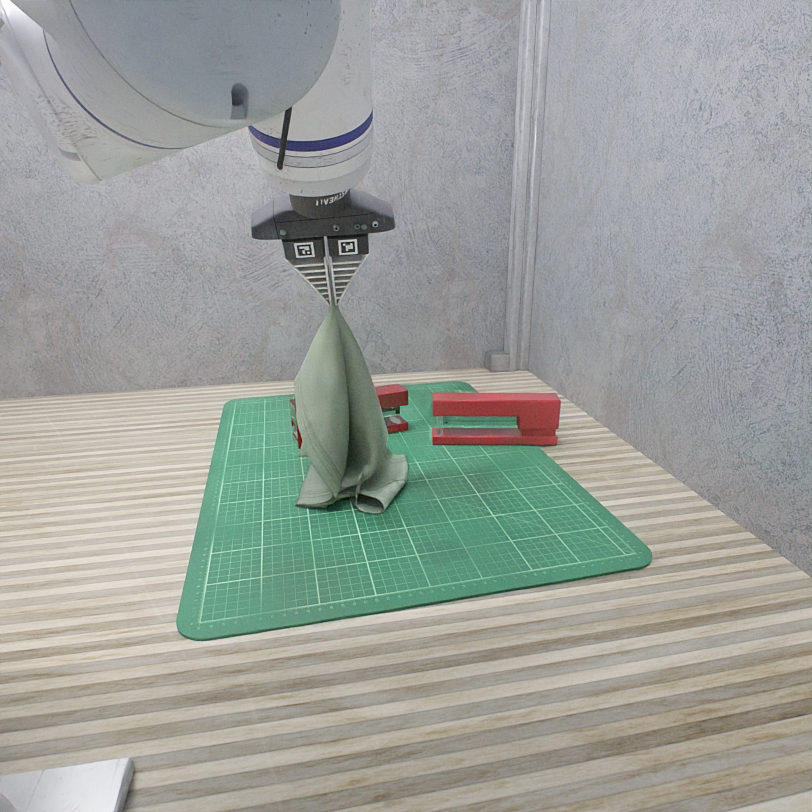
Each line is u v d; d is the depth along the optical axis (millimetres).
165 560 549
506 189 1057
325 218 505
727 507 614
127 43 179
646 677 408
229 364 1071
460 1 937
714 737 360
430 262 1077
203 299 1023
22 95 322
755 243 549
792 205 504
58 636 452
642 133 714
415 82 966
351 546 564
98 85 220
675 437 695
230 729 371
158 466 746
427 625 462
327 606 480
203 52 190
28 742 361
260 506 640
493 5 948
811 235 487
